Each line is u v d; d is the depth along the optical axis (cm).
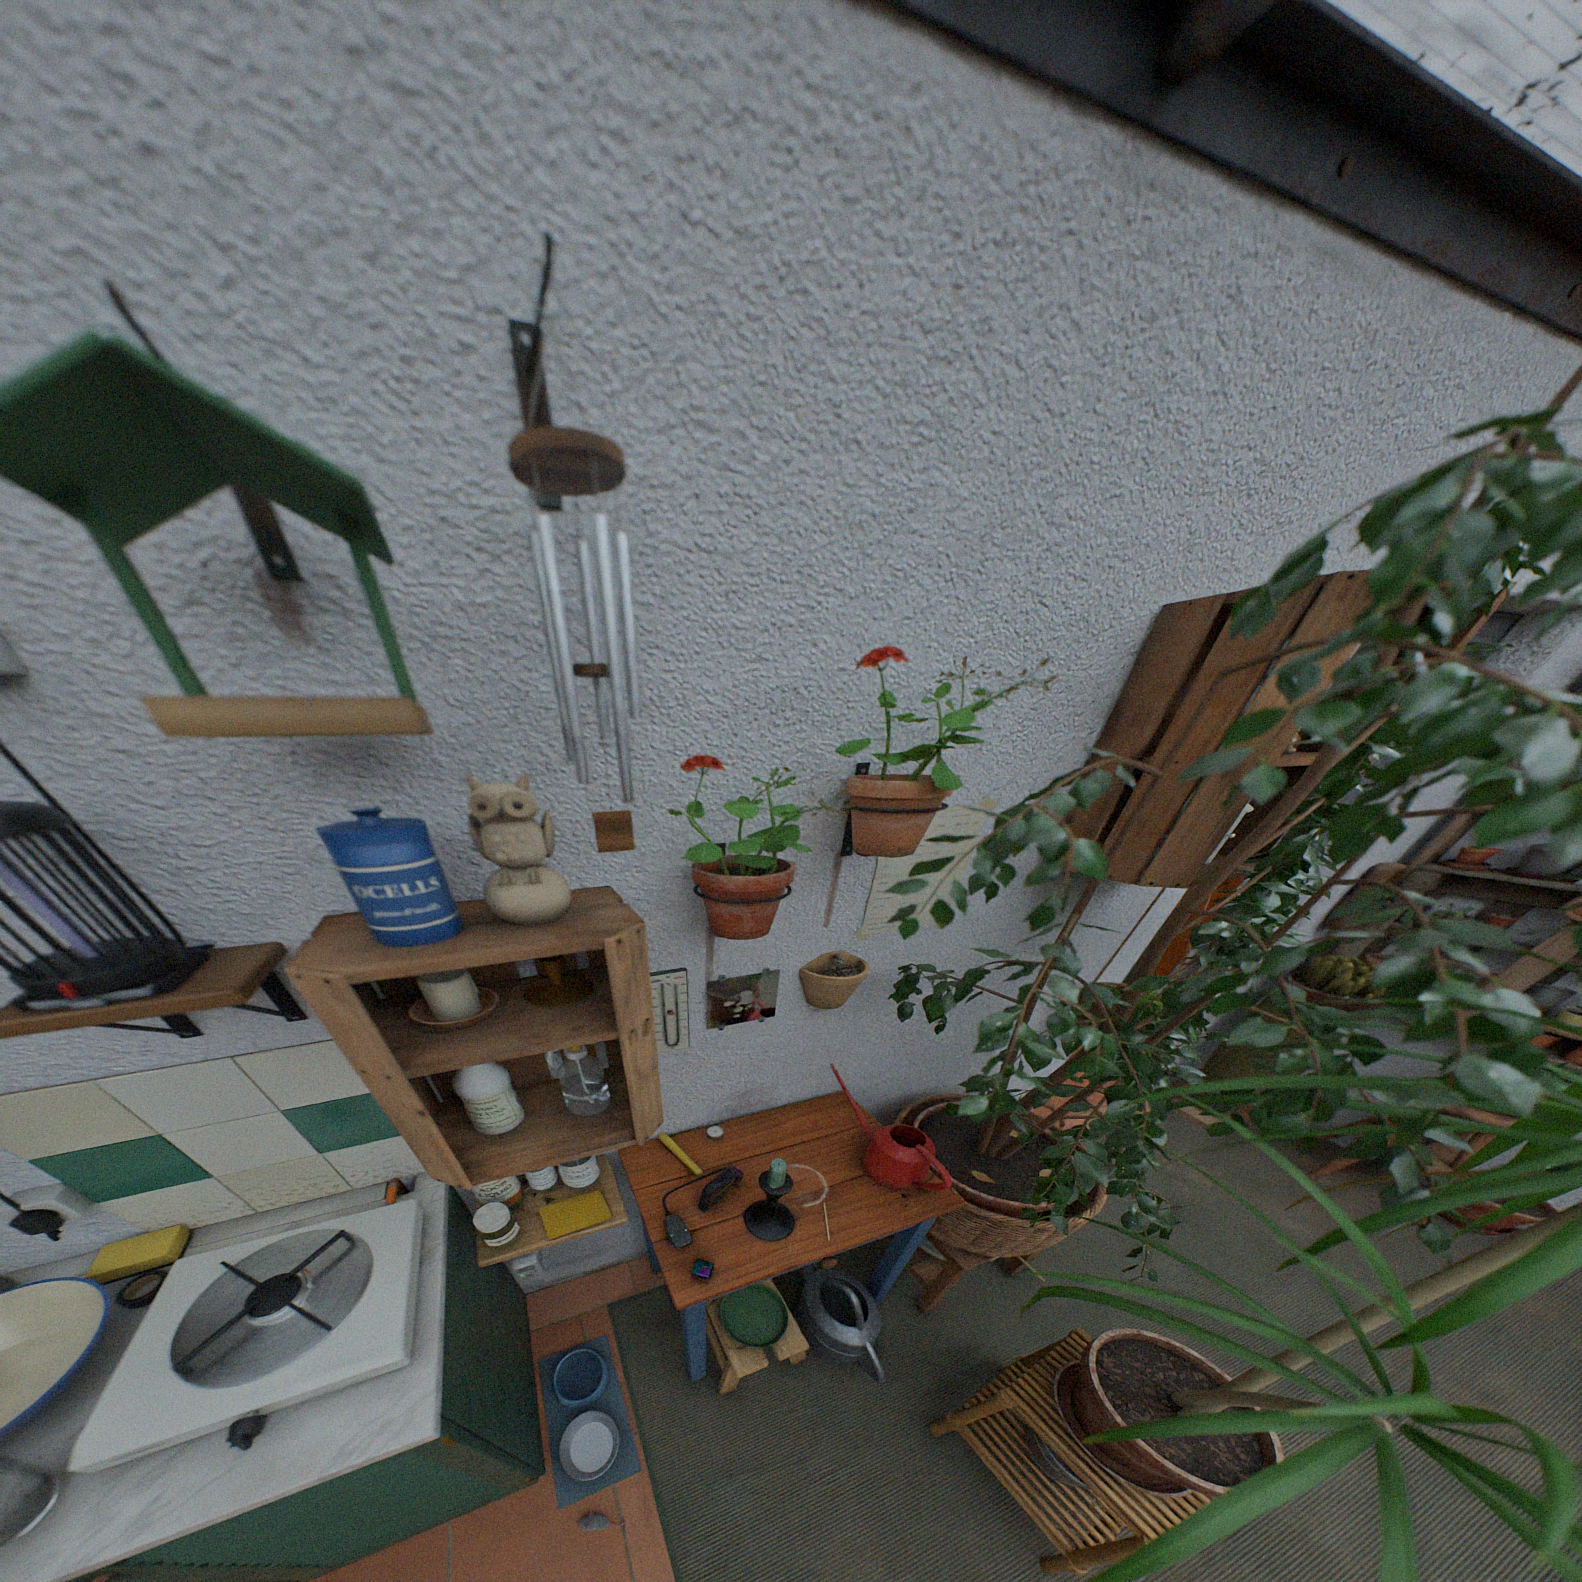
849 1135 115.6
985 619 67.3
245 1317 69.3
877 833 69.6
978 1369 126.4
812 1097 129.8
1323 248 54.2
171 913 57.5
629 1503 105.6
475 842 52.2
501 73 33.6
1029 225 46.0
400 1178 97.9
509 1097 78.0
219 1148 78.4
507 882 52.7
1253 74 44.1
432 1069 57.0
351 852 45.4
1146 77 42.3
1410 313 61.0
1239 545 72.6
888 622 63.4
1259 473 67.2
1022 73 40.6
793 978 99.0
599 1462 111.1
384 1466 66.5
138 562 41.3
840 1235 92.7
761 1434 115.4
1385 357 63.2
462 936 54.9
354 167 34.0
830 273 43.9
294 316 36.6
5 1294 70.5
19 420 25.4
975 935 109.8
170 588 42.6
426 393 40.7
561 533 48.5
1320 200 51.0
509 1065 87.3
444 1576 96.8
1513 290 62.5
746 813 61.6
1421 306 61.0
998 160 43.0
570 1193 104.3
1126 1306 59.9
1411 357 64.2
